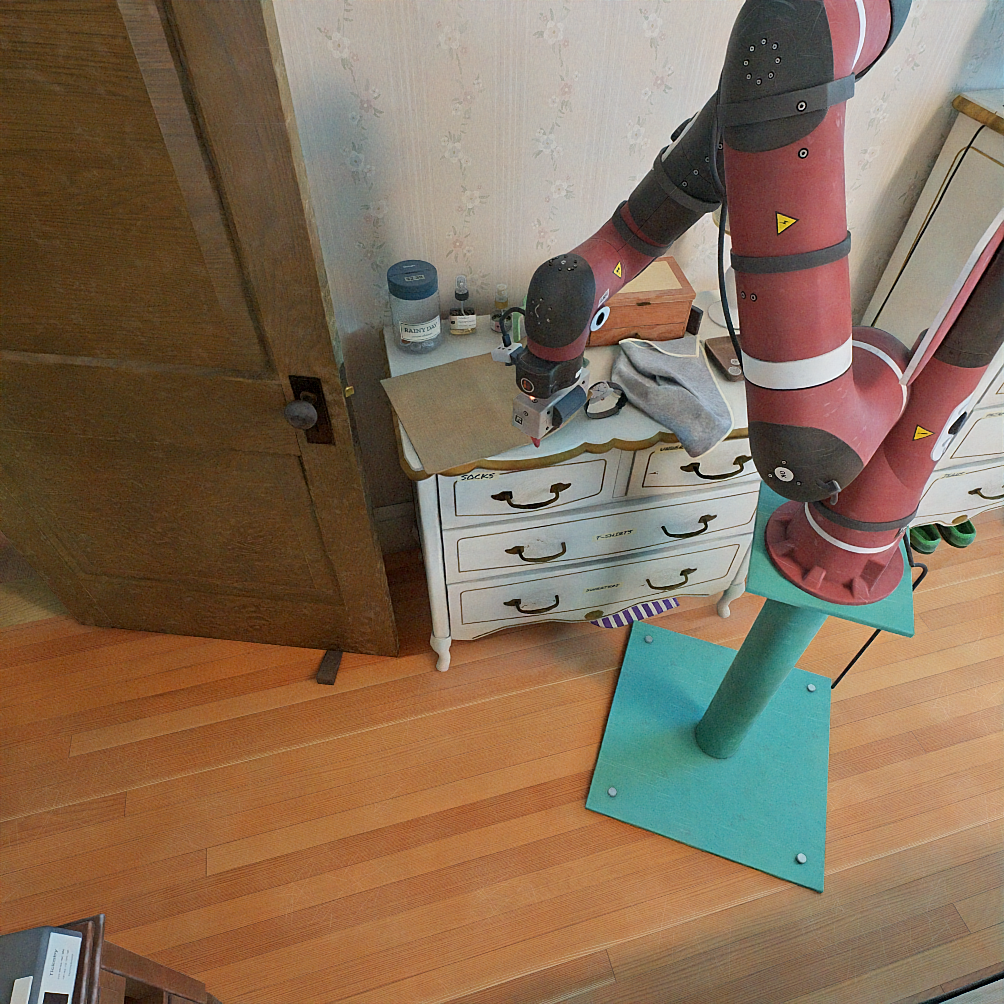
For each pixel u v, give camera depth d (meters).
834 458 0.742
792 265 0.628
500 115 1.231
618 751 1.639
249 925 1.403
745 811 1.554
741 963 1.376
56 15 0.761
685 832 1.523
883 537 0.970
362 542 1.429
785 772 1.614
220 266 0.982
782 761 1.631
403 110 1.183
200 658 1.793
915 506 0.951
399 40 1.106
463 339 1.424
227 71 0.783
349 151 1.208
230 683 1.749
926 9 1.295
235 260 0.976
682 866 1.490
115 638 1.826
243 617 1.717
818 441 0.728
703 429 1.258
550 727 1.689
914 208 1.594
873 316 1.779
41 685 1.735
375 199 1.281
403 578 1.970
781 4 0.545
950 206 1.503
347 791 1.580
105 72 0.800
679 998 1.337
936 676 1.799
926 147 1.518
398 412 1.266
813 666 1.812
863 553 0.998
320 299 0.997
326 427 1.187
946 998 1.205
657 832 1.522
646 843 1.519
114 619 1.795
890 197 1.592
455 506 1.310
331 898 1.438
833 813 1.569
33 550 1.584
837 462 0.746
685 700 1.727
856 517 0.958
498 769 1.619
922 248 1.593
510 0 1.106
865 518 0.953
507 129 1.252
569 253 0.922
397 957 1.372
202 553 1.527
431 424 1.247
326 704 1.717
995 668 1.818
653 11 1.174
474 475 1.253
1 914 1.407
